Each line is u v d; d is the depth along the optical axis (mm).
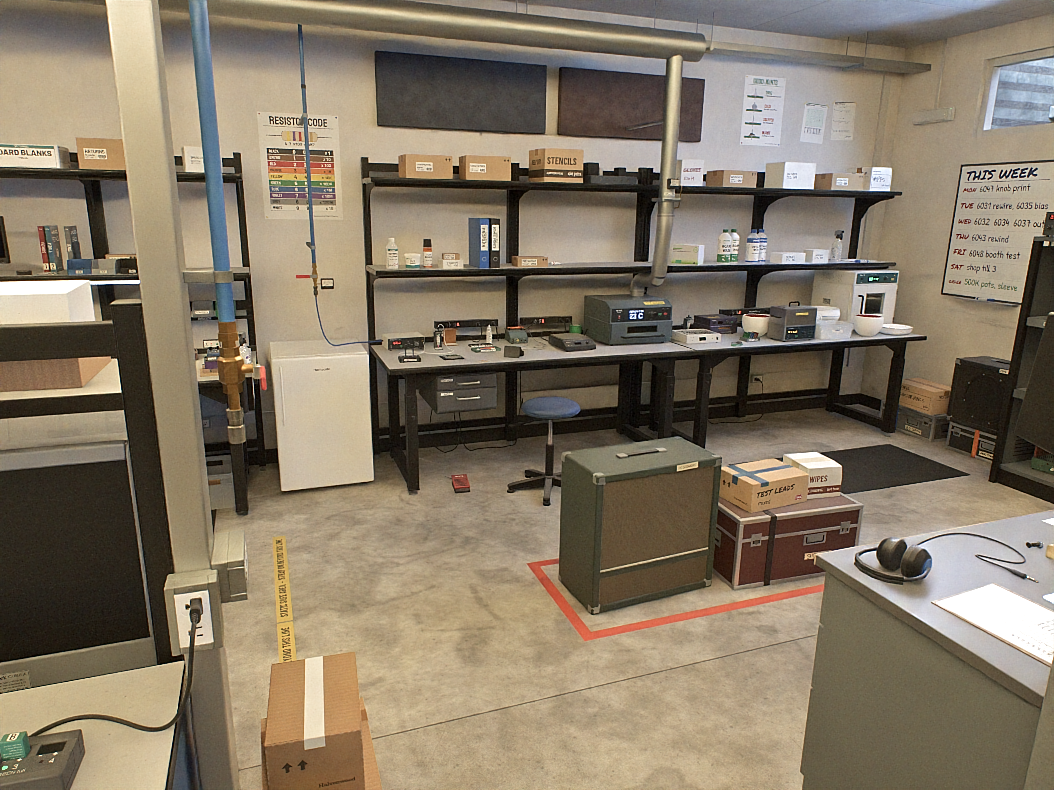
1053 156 4664
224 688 1123
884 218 5954
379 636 2832
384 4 3646
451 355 4217
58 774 890
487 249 4346
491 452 4967
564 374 5284
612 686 2556
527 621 2949
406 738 2292
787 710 2447
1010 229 4951
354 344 4386
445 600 3097
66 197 3961
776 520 3182
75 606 1259
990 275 5111
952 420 5131
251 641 2787
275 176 4297
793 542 3246
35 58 3768
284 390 4001
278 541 3613
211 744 1133
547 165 4406
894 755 1734
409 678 2583
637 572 3054
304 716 1748
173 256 951
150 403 1090
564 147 4873
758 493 3194
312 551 3515
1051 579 1807
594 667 2660
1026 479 4367
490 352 4409
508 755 2228
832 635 1902
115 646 1295
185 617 1025
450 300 4853
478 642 2802
